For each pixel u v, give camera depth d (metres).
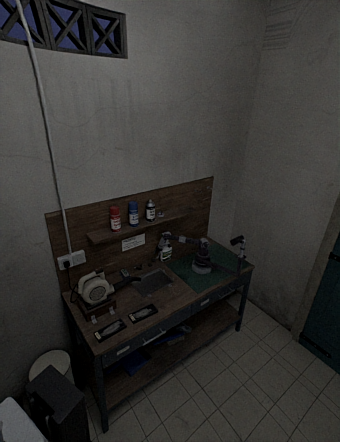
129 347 1.685
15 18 1.290
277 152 2.346
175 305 1.880
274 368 2.382
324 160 2.051
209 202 2.564
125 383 1.989
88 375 2.032
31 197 1.573
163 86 1.812
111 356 1.611
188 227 2.520
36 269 1.770
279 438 1.953
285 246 2.526
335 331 2.280
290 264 2.533
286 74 2.117
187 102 1.981
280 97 2.201
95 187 1.795
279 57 2.129
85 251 1.924
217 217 2.771
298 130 2.151
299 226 2.358
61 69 1.416
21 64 1.315
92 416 2.001
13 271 1.682
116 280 2.089
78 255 1.857
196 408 2.067
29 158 1.487
